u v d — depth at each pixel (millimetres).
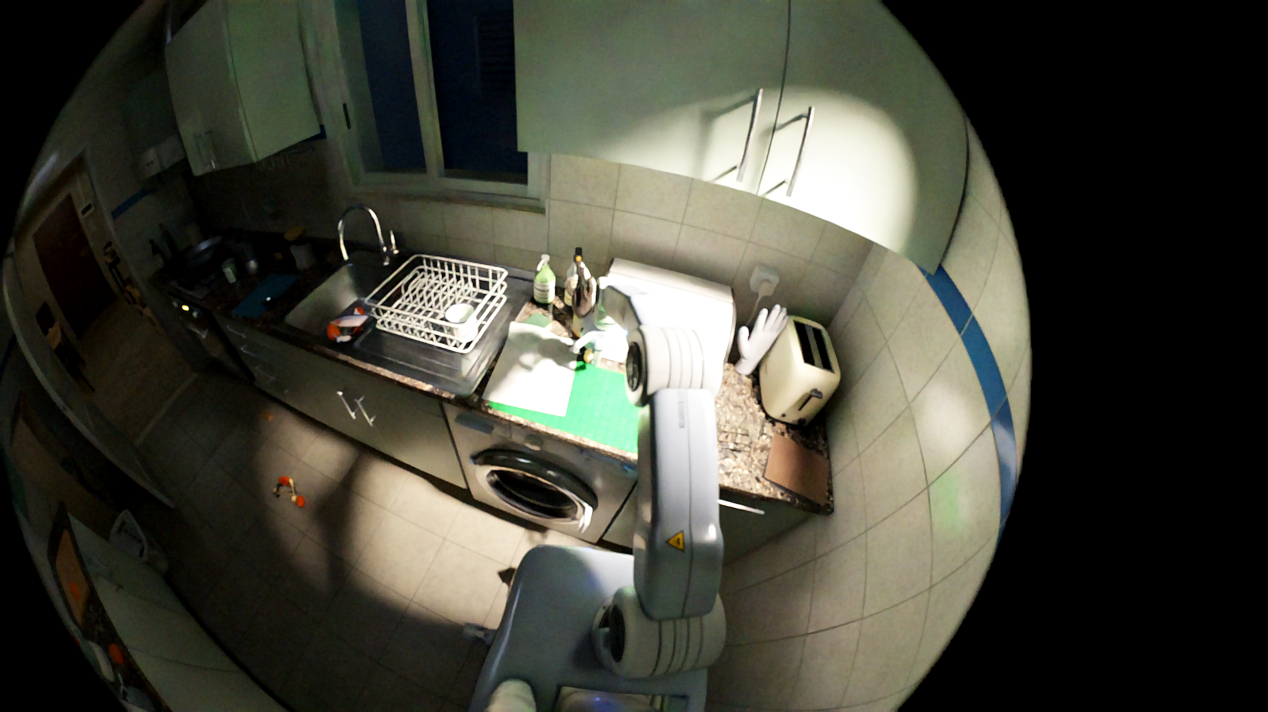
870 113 301
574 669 380
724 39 360
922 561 273
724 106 445
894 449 482
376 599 1314
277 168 1352
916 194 330
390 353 1060
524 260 1251
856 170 389
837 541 579
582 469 1008
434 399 1036
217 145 923
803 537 733
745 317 1039
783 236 810
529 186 1092
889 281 588
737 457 773
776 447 777
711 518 316
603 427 852
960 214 267
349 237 1511
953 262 324
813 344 763
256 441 1862
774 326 824
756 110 396
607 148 587
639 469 385
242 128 834
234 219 1774
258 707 697
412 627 1238
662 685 348
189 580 1233
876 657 250
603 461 924
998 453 144
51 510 622
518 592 463
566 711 383
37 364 585
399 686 1058
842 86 303
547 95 553
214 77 694
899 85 212
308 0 730
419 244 1386
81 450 1246
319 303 1353
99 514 1127
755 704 513
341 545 1476
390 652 1158
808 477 708
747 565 981
